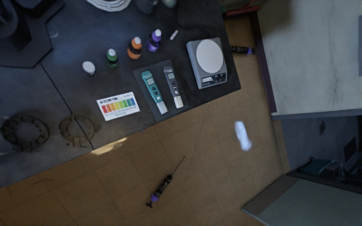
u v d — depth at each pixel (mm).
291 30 1669
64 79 568
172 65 730
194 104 808
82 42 578
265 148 2370
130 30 639
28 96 534
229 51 859
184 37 740
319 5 1427
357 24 1304
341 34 1396
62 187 1324
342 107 1616
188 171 1841
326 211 1776
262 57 2047
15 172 544
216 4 790
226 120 1987
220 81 811
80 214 1408
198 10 753
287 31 1702
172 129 1690
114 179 1497
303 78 1780
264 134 2322
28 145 539
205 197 1996
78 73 583
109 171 1468
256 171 2347
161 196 1732
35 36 517
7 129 523
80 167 1362
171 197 1787
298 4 1536
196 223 1986
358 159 3936
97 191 1445
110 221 1528
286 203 2072
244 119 2115
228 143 2047
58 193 1318
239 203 2276
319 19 1465
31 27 511
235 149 2112
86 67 537
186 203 1884
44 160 573
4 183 537
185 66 761
